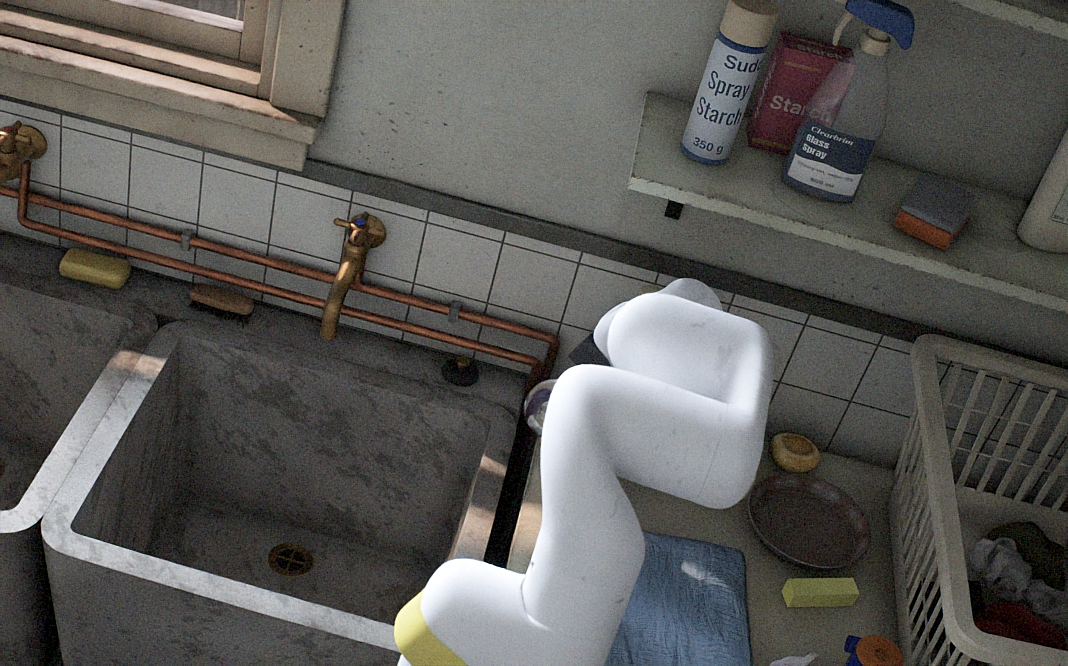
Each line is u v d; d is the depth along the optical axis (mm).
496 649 1033
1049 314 1762
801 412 1924
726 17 1455
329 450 1962
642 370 1137
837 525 1813
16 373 1979
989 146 1632
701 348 1122
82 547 1547
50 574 1588
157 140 1826
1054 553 1806
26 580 1619
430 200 1809
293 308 1965
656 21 1611
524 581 1060
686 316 1132
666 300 1144
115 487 1724
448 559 1856
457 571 1060
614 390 1048
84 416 1715
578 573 1015
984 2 1302
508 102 1712
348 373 1891
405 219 1838
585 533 1008
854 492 1882
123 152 1847
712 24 1601
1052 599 1662
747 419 1052
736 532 1771
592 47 1647
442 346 1961
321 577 2000
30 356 1955
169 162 1845
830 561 1754
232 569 1974
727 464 1033
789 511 1816
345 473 1983
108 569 1536
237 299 1917
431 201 1810
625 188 1760
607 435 1035
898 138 1648
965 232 1561
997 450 1824
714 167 1550
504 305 1898
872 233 1510
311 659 1575
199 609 1552
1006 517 1877
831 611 1691
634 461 1046
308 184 1829
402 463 1954
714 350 1121
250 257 1899
